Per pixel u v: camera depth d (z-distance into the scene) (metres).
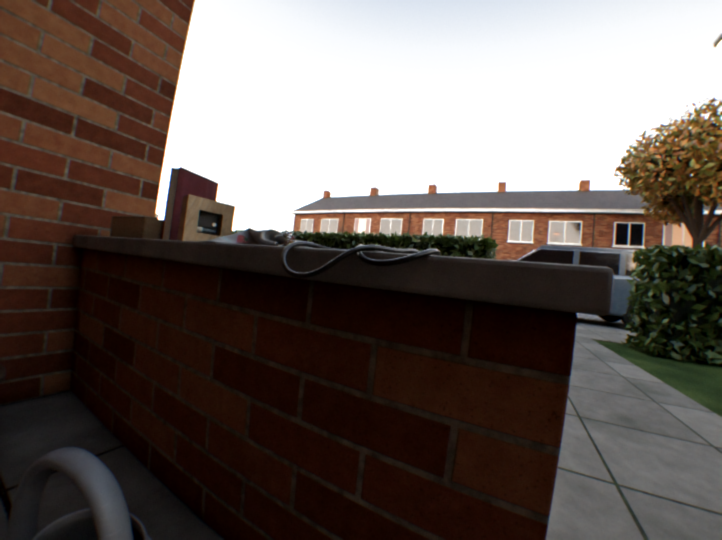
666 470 0.755
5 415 0.687
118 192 0.964
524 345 0.276
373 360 0.352
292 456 0.400
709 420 1.110
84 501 0.487
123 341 0.686
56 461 0.256
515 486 0.267
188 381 0.534
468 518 0.284
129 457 0.623
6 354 0.735
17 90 0.711
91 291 0.819
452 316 0.312
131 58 0.948
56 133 0.797
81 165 0.861
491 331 0.292
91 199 0.894
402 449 0.325
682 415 1.152
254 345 0.452
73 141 0.835
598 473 0.736
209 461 0.490
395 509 0.322
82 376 0.818
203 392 0.509
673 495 0.651
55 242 0.820
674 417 1.128
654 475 0.731
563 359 0.259
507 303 0.262
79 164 0.856
